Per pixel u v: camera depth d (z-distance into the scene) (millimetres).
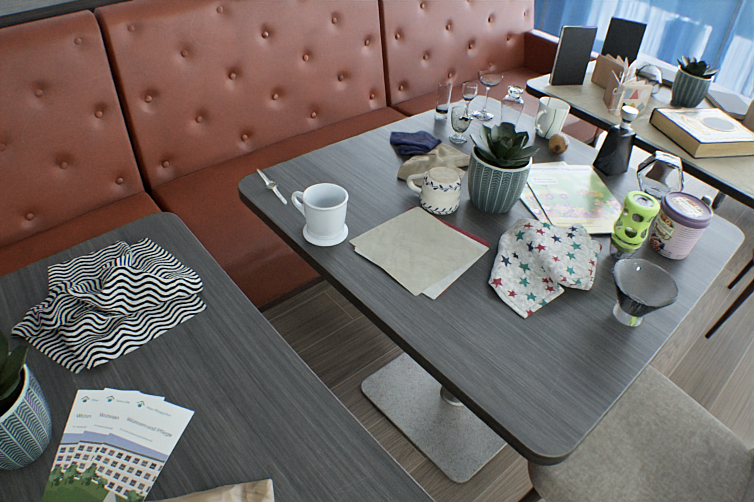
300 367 800
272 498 632
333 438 712
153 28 1484
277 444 697
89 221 1498
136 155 1637
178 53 1569
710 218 1004
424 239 1052
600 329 901
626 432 1053
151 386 748
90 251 963
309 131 2007
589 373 825
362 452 698
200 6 1559
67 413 695
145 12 1459
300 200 1133
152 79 1541
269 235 1506
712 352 1857
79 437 668
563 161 1343
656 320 926
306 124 1987
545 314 922
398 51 2165
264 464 672
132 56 1473
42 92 1337
